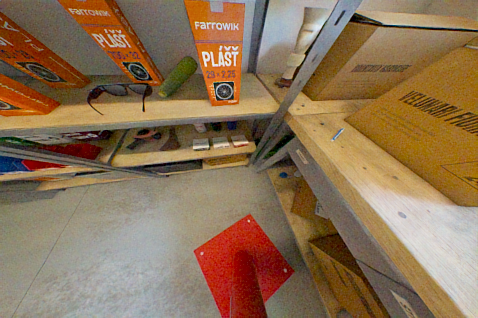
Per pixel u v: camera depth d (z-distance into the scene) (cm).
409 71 30.0
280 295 63.1
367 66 27.2
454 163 17.3
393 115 22.1
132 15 30.6
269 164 71.1
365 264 23.6
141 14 30.7
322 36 16.2
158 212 85.5
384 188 19.2
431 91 17.7
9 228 76.0
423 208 17.4
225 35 18.2
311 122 29.8
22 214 81.1
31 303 58.0
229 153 64.7
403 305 18.5
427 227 15.8
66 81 33.6
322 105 35.5
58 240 73.3
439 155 18.3
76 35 32.6
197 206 89.2
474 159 15.8
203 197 93.5
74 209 84.4
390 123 22.7
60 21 29.8
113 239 74.8
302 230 67.4
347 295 44.6
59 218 80.6
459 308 11.5
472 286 12.5
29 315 55.8
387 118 23.0
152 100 33.1
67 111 28.3
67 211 83.4
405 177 20.7
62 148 56.0
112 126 28.0
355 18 29.9
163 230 78.9
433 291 12.9
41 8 27.6
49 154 38.0
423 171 20.2
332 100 37.9
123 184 97.3
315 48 17.5
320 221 55.0
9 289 60.4
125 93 33.5
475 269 13.3
